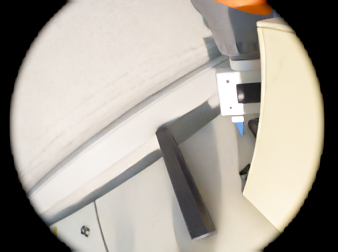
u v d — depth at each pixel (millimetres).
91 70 282
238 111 213
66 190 348
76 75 269
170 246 240
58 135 306
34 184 311
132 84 348
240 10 108
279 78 71
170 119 410
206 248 212
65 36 211
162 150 331
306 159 74
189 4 295
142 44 308
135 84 352
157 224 292
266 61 73
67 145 332
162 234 269
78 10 193
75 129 326
